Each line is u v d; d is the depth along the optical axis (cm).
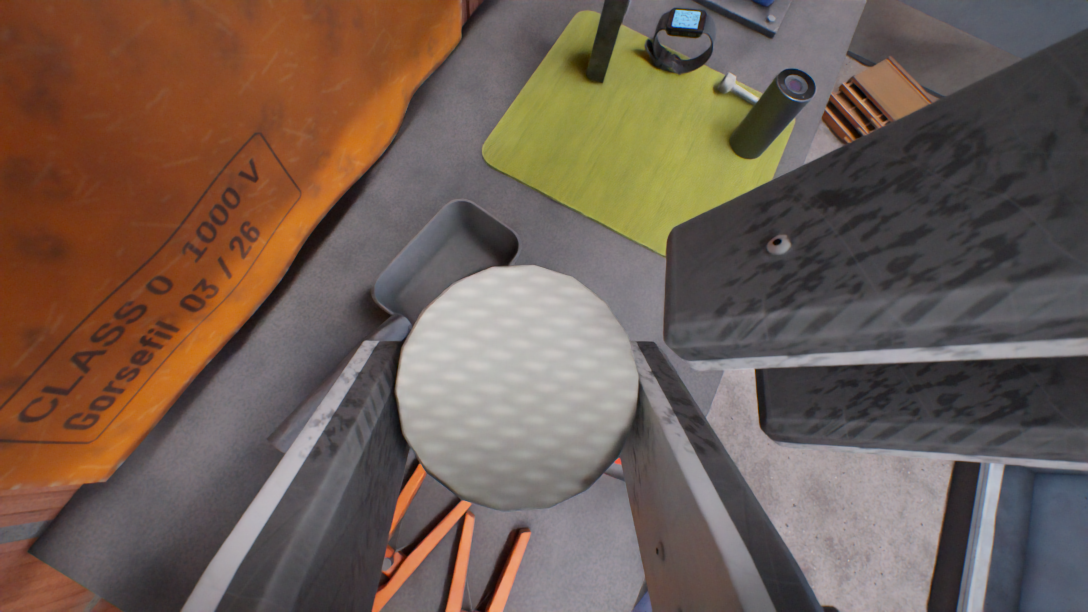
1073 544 112.4
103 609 46.6
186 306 24.5
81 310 19.6
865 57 182.8
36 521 33.9
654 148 50.9
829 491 131.0
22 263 16.7
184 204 21.4
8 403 18.8
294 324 41.1
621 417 7.3
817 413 6.9
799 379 7.4
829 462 133.6
